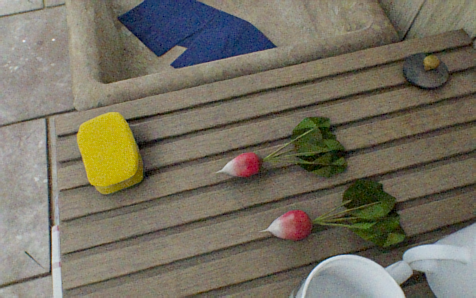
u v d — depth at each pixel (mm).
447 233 405
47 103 1554
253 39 710
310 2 732
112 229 409
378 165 437
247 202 420
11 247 1279
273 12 762
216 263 390
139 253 397
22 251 1272
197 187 431
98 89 510
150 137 462
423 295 371
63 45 1700
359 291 356
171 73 520
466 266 310
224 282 381
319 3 695
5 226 1314
